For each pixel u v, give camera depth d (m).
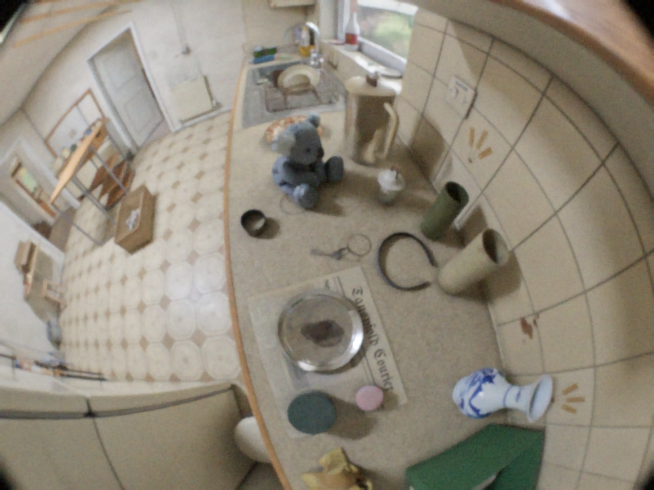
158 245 1.534
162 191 1.782
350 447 0.340
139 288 1.375
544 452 0.130
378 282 0.490
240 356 0.420
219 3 0.816
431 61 0.364
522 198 0.295
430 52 0.344
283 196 0.580
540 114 0.169
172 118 2.038
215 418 0.765
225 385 1.039
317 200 0.557
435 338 0.437
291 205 0.569
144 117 2.036
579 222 0.163
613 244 0.089
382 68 0.688
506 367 0.378
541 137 0.192
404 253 0.518
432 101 0.455
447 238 0.537
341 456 0.326
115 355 1.107
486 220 0.426
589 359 0.119
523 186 0.283
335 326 0.447
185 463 0.379
